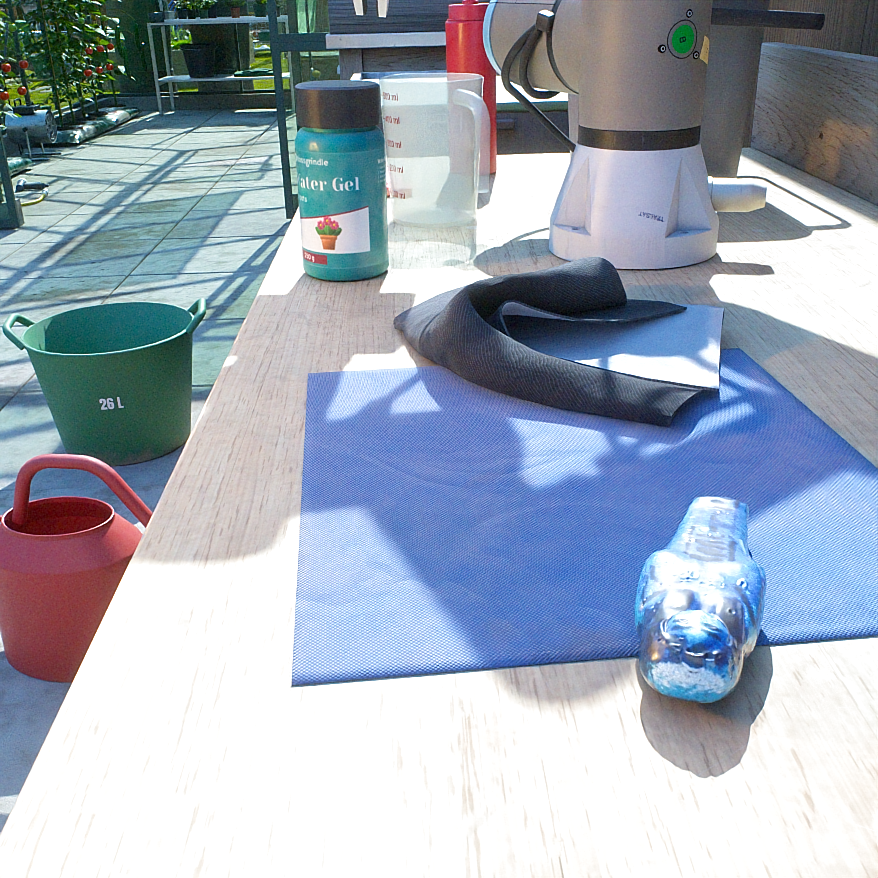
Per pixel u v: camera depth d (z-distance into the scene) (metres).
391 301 0.644
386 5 0.846
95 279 3.715
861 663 0.294
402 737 0.270
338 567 0.349
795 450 0.426
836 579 0.334
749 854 0.231
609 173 0.690
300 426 0.464
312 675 0.294
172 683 0.293
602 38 0.665
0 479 2.194
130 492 1.476
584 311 0.575
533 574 0.341
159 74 9.192
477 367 0.483
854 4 1.117
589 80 0.685
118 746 0.269
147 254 4.069
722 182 0.713
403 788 0.253
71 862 0.234
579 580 0.337
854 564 0.342
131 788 0.255
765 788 0.250
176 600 0.333
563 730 0.271
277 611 0.326
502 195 0.959
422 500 0.392
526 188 0.989
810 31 1.257
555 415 0.466
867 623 0.311
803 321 0.587
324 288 0.676
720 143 0.956
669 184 0.685
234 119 8.234
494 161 1.063
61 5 6.925
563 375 0.466
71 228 4.539
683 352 0.525
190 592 0.338
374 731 0.272
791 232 0.792
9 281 3.717
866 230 0.792
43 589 1.467
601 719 0.275
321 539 0.367
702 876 0.226
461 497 0.394
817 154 0.998
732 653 0.269
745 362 0.525
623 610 0.321
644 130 0.675
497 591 0.332
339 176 0.655
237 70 9.193
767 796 0.247
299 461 0.429
